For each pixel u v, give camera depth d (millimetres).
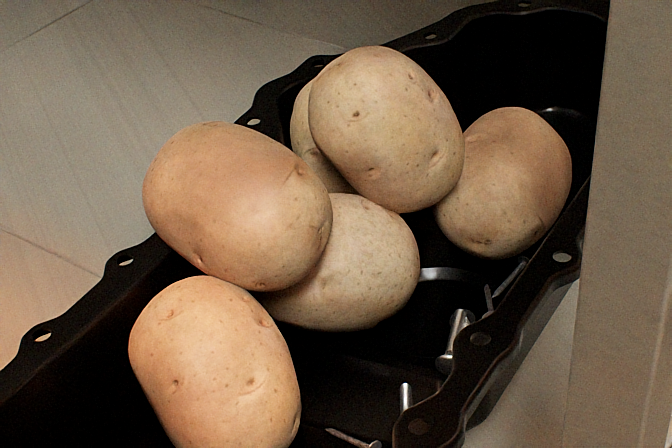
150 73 893
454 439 465
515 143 645
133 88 876
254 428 524
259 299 606
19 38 950
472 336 514
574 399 403
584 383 395
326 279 588
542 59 783
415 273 616
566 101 797
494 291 661
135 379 577
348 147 592
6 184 783
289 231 533
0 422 511
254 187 532
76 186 778
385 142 587
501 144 643
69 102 864
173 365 523
